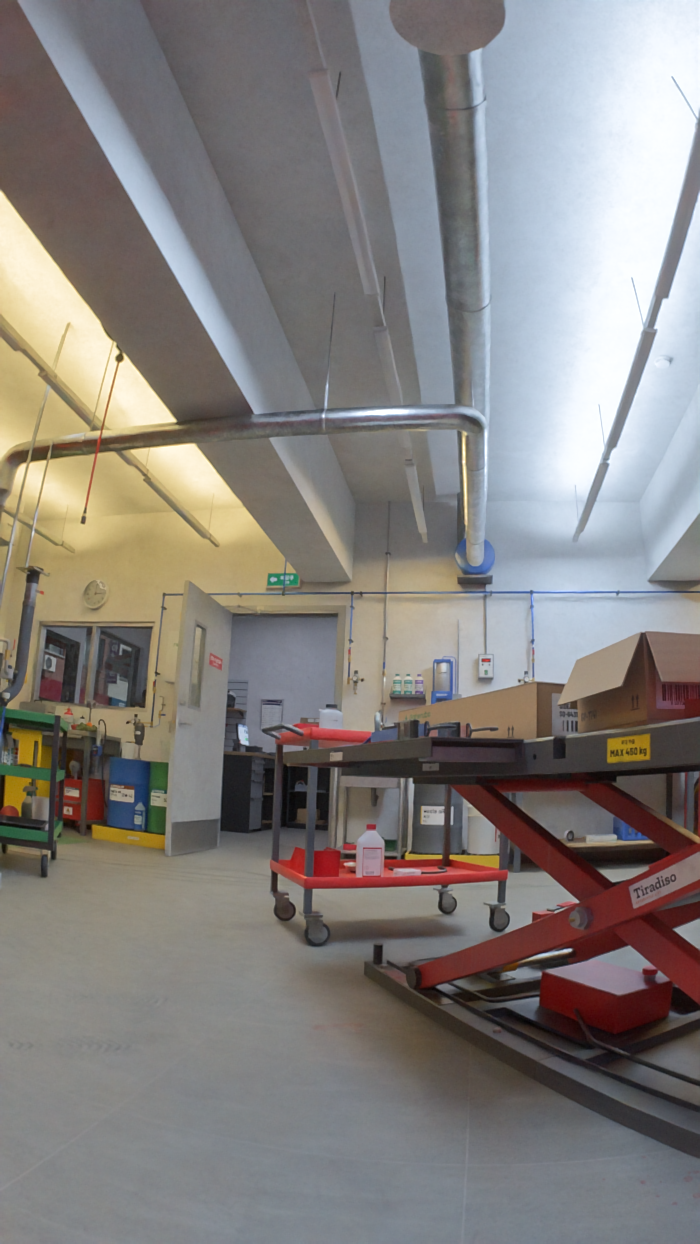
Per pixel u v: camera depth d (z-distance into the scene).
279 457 3.672
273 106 2.116
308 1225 0.585
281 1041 1.307
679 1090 0.926
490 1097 1.016
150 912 2.582
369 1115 0.949
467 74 1.679
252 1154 0.775
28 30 1.074
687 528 4.331
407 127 2.226
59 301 3.275
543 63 1.825
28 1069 0.920
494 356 3.828
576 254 2.893
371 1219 0.607
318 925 2.297
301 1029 1.399
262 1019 1.448
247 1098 0.987
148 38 1.657
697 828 4.620
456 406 2.969
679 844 1.492
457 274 2.732
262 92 2.040
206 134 2.243
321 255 3.040
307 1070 1.149
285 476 3.907
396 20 1.295
